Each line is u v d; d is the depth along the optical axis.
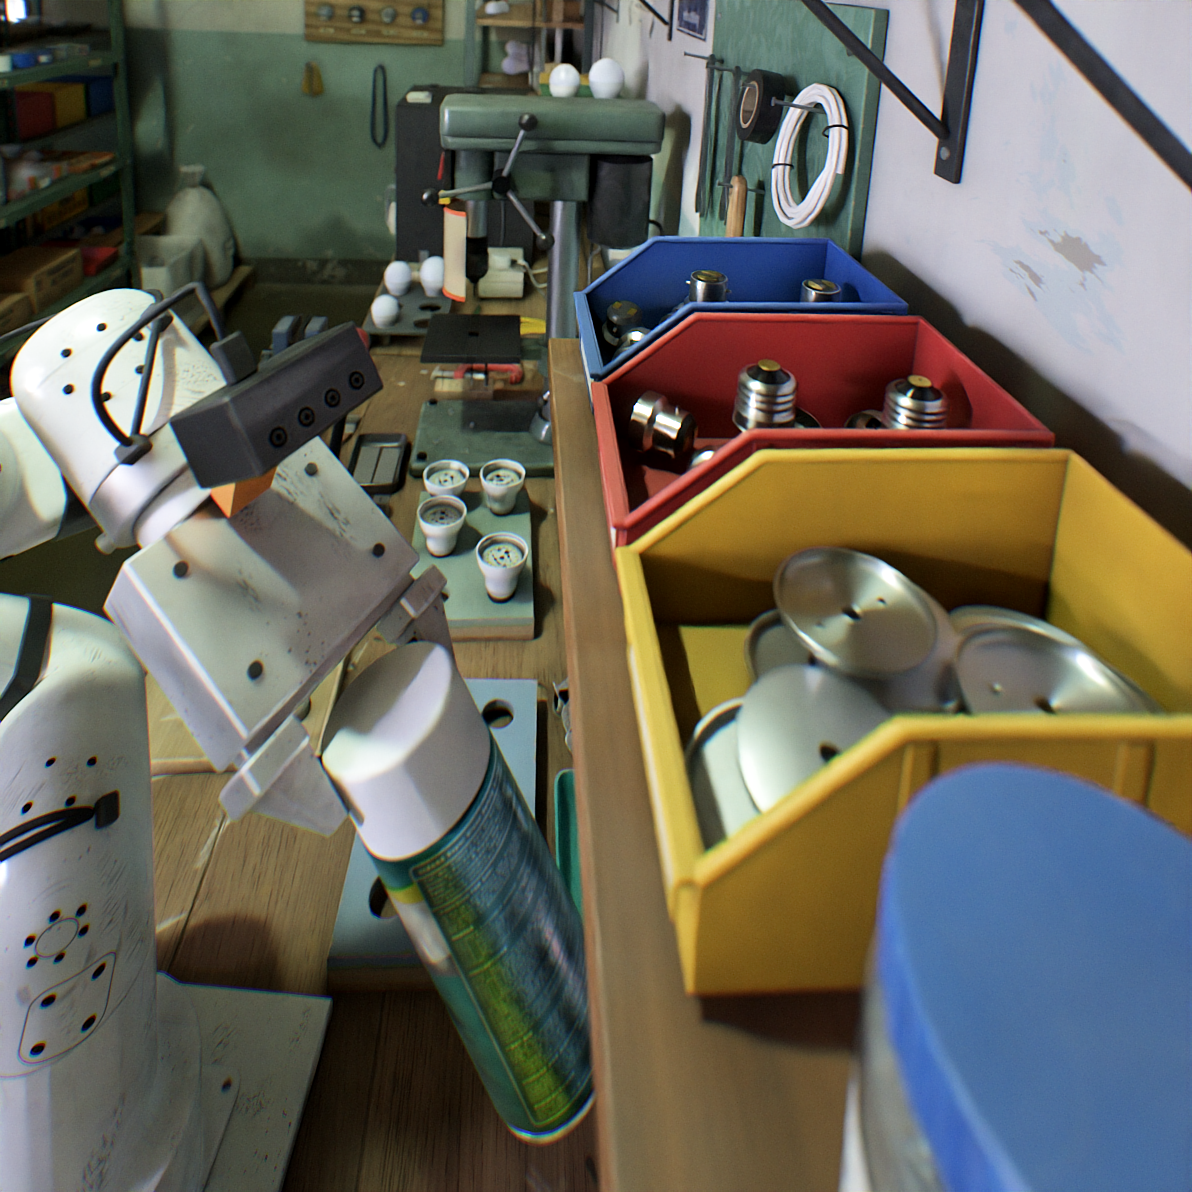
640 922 0.207
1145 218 0.313
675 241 0.505
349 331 0.341
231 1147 0.504
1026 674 0.241
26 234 2.811
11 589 1.969
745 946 0.188
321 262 3.854
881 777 0.182
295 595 0.350
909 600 0.266
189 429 0.309
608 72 1.468
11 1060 0.400
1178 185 0.298
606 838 0.225
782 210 0.626
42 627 0.492
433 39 3.668
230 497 0.347
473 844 0.327
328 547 0.371
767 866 0.184
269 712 0.316
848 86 0.569
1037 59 0.380
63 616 0.506
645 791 0.238
